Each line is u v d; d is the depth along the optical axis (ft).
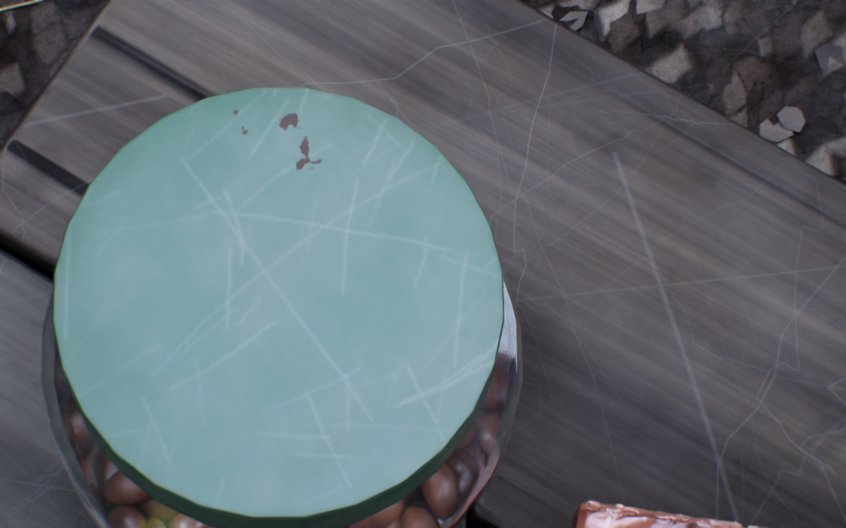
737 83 4.321
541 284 1.612
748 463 1.575
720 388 1.592
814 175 1.651
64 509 1.540
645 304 1.611
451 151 1.643
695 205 1.639
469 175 1.638
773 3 4.382
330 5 1.678
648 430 1.579
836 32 4.369
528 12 1.684
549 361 1.593
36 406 1.563
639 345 1.600
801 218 1.639
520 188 1.636
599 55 1.675
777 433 1.583
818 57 4.342
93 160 1.627
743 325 1.609
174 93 1.648
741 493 1.567
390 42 1.670
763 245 1.631
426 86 1.660
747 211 1.639
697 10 4.368
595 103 1.662
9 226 1.608
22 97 4.239
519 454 1.569
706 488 1.567
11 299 1.589
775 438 1.582
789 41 4.357
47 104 1.640
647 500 1.562
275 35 1.667
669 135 1.656
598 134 1.654
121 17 1.666
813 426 1.586
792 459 1.577
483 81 1.663
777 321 1.612
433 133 1.647
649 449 1.575
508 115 1.655
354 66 1.662
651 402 1.586
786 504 1.566
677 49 4.338
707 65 4.330
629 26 4.349
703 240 1.630
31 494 1.542
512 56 1.671
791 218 1.639
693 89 4.312
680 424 1.582
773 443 1.581
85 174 1.623
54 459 1.551
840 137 4.296
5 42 4.275
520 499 1.558
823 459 1.578
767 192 1.645
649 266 1.621
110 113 1.640
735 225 1.635
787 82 4.327
